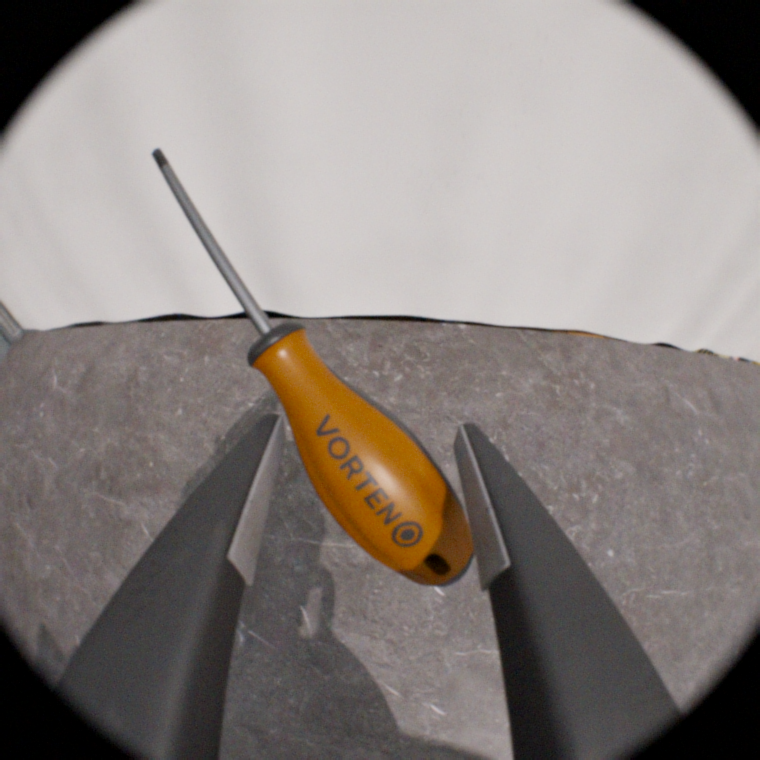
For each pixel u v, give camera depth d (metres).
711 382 0.332
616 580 0.199
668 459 0.264
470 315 0.365
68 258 0.265
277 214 0.260
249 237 0.288
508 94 0.162
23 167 0.143
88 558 0.190
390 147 0.212
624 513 0.235
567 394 0.314
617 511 0.237
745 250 0.203
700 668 0.116
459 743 0.129
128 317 0.367
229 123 0.186
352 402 0.081
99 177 0.198
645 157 0.175
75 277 0.295
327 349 0.341
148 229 0.261
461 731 0.136
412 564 0.078
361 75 0.162
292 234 0.278
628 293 0.307
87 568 0.184
